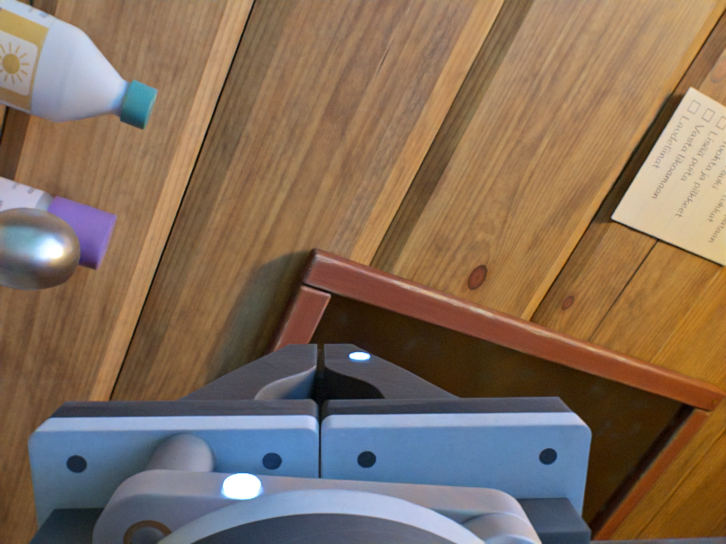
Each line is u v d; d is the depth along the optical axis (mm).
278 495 58
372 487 69
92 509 82
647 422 757
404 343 602
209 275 530
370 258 571
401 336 597
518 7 491
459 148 533
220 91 488
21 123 440
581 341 658
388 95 493
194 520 59
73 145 453
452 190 551
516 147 546
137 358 558
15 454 569
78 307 515
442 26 478
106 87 354
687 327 722
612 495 812
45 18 335
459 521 67
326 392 138
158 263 544
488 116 525
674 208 618
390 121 504
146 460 81
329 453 83
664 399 743
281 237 530
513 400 93
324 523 54
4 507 595
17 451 568
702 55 555
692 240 645
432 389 123
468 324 595
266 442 82
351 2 453
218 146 484
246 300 551
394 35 472
